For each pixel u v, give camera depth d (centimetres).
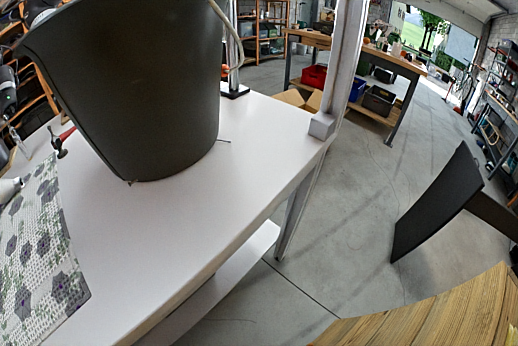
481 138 188.2
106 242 19.0
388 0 334.2
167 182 25.9
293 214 55.8
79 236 18.9
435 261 76.2
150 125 18.7
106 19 8.9
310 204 111.5
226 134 33.4
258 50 284.4
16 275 11.7
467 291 12.9
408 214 84.9
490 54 160.1
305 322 67.1
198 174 26.9
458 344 7.2
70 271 15.2
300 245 93.9
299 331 64.4
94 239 19.0
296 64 317.6
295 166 27.9
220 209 22.9
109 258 17.6
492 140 147.4
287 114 38.3
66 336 9.6
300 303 73.5
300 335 63.1
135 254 18.4
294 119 37.0
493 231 75.7
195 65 17.9
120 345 12.0
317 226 101.2
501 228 40.6
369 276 78.7
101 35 9.7
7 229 16.2
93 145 19.5
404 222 86.0
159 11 11.1
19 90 94.5
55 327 9.6
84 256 17.2
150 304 14.8
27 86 101.7
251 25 249.0
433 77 479.2
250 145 31.2
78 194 23.9
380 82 288.2
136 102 16.0
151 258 18.3
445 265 72.4
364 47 117.8
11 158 30.7
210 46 18.3
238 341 62.1
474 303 9.7
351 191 117.4
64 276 14.5
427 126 186.9
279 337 63.1
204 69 19.5
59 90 12.2
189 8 12.8
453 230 87.5
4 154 28.5
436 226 54.0
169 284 16.5
